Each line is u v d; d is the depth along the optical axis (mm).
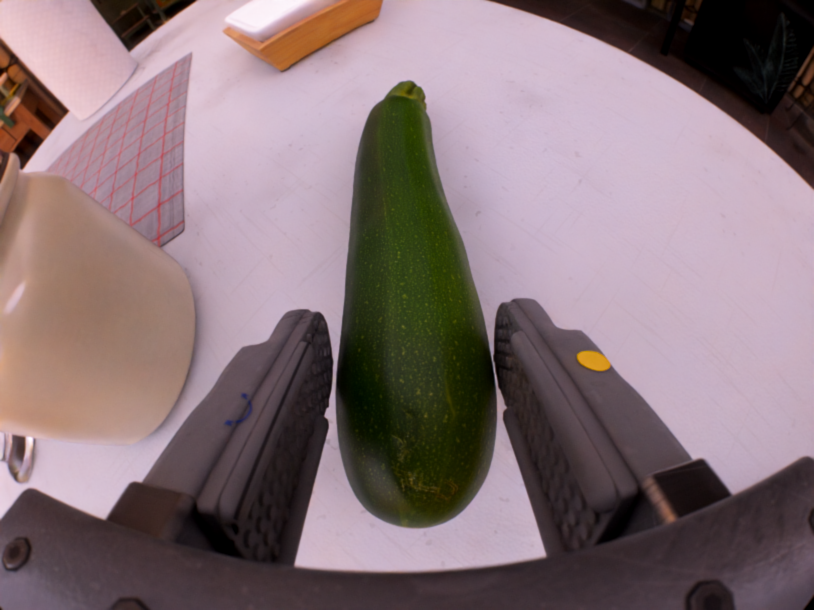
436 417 85
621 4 1404
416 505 81
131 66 334
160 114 260
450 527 119
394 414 86
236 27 211
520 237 156
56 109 1058
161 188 213
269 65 249
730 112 1017
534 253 152
